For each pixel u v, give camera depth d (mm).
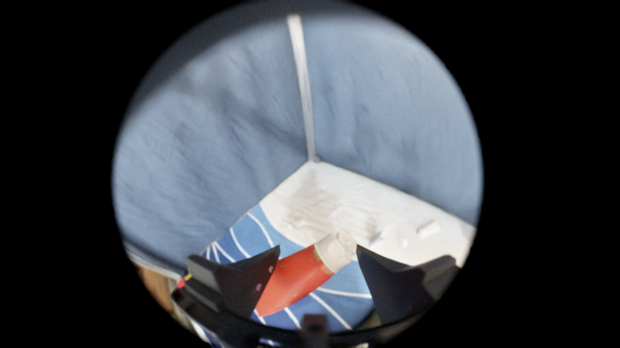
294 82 357
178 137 173
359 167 462
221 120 237
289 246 305
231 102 239
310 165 580
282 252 293
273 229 352
